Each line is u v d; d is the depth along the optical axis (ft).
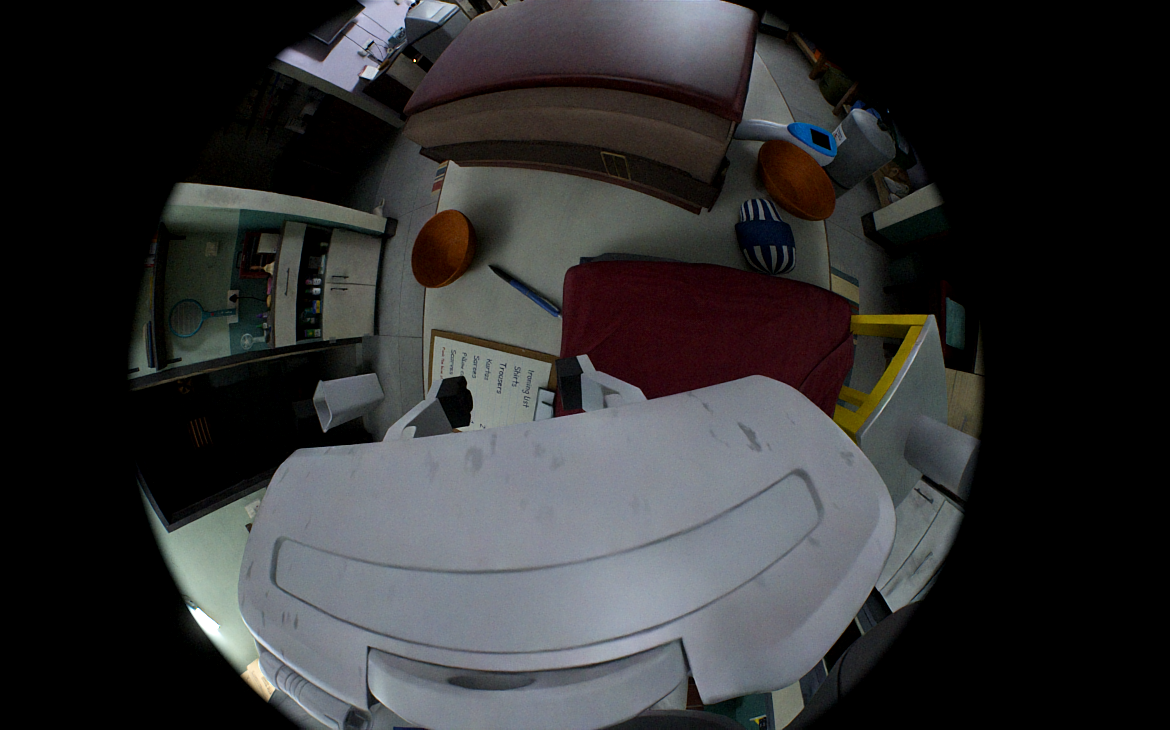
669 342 0.629
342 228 3.117
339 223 2.882
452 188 1.035
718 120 0.247
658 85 0.230
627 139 0.416
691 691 2.071
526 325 1.053
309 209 2.099
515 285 0.999
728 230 0.692
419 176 3.786
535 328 1.043
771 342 0.519
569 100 0.346
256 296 2.148
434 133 0.542
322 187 4.655
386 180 4.155
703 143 0.303
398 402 5.081
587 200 0.852
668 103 0.272
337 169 4.673
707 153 0.327
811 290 0.403
